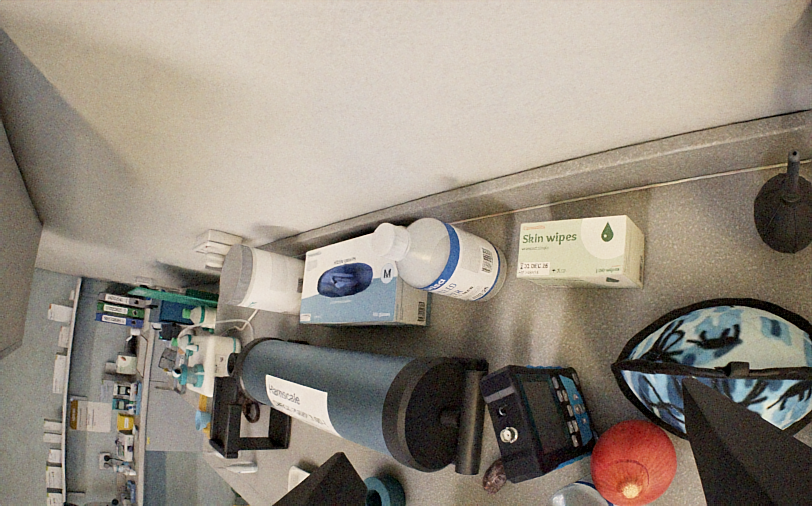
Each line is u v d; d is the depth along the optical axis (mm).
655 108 267
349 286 629
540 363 414
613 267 321
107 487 2271
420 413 385
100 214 724
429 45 245
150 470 2508
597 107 283
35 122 346
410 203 527
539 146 357
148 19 219
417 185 482
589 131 318
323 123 358
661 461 243
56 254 1391
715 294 295
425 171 441
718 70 207
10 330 601
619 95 262
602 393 356
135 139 399
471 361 445
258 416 856
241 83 299
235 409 675
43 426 2040
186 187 547
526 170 409
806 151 230
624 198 376
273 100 323
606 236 327
